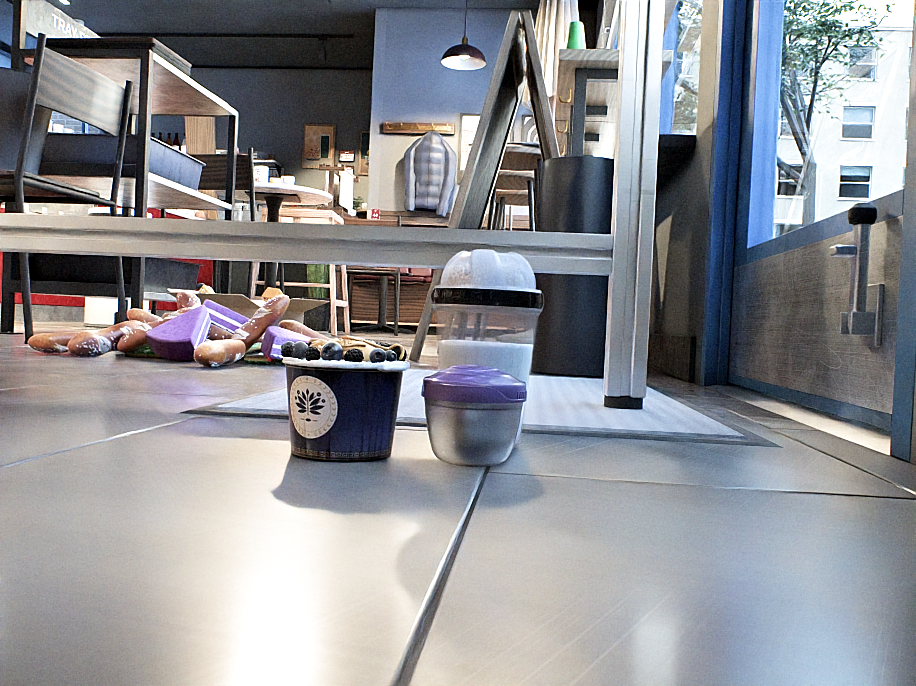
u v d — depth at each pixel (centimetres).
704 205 173.2
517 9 697.2
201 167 316.2
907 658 27.2
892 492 57.4
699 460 68.2
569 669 25.2
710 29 175.5
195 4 719.4
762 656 26.9
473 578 33.8
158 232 109.1
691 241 186.8
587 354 178.8
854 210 91.2
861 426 96.5
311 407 59.3
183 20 760.6
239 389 112.4
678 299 201.1
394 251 105.9
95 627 26.7
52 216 110.0
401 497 48.7
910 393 72.5
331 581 32.6
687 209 194.2
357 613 29.1
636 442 77.5
